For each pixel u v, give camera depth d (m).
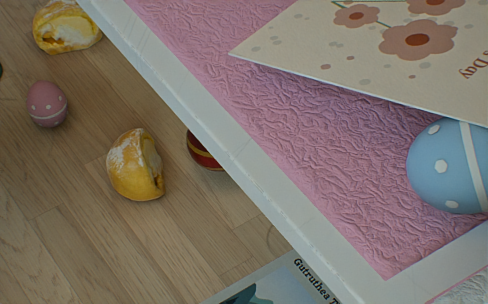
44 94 1.206
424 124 0.522
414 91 0.486
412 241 0.475
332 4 0.565
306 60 0.524
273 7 0.590
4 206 1.174
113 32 0.595
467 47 0.508
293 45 0.538
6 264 1.120
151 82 0.576
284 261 1.091
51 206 1.168
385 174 0.503
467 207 0.465
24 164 1.213
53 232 1.143
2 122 1.261
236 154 0.519
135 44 0.580
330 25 0.547
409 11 0.545
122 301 1.076
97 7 0.604
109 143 1.224
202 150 1.119
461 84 0.484
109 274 1.100
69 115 1.260
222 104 0.543
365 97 0.537
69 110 1.265
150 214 1.148
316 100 0.539
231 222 1.131
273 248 1.104
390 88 0.491
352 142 0.518
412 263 0.467
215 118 0.537
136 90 1.279
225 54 0.567
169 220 1.140
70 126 1.247
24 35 1.363
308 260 0.489
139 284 1.088
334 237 0.481
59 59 1.327
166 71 0.563
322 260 0.474
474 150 0.454
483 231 0.476
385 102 0.534
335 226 0.484
